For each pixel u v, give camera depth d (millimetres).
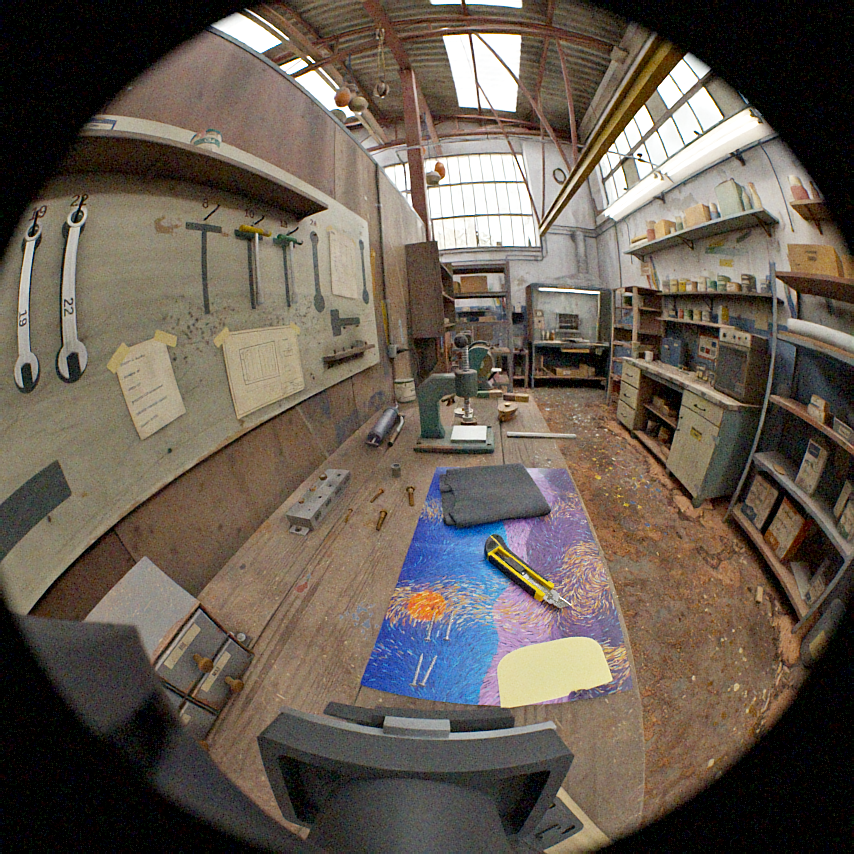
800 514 406
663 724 285
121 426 239
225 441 473
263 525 545
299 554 467
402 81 1430
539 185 3632
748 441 1053
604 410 3425
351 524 556
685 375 1757
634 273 2879
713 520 1183
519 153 3533
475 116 2939
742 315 1095
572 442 2633
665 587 921
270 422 642
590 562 388
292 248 580
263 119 317
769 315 766
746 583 626
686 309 1768
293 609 347
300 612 343
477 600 362
